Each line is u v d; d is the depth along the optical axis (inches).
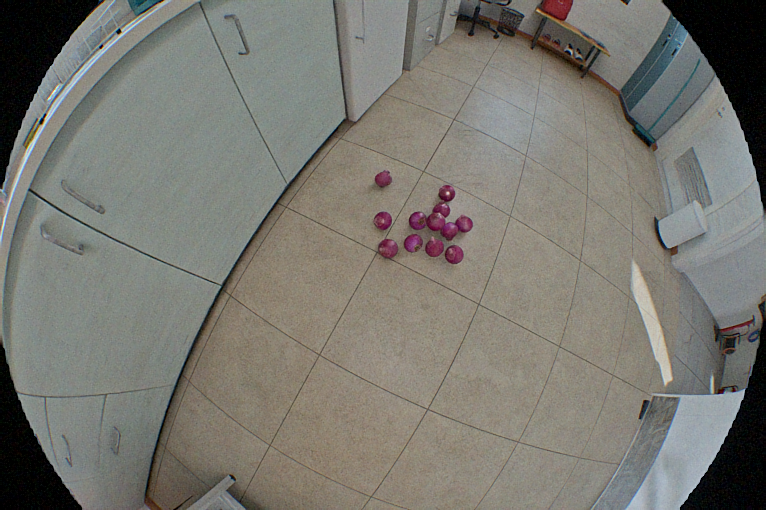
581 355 34.01
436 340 34.98
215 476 26.84
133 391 19.14
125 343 17.30
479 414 31.78
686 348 32.78
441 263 38.20
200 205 22.45
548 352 34.34
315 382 32.92
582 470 27.21
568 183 43.99
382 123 46.22
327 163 43.05
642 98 43.53
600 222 41.66
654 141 49.02
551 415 31.21
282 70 21.97
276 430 30.47
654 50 28.72
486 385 33.06
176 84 12.38
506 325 35.63
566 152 46.80
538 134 47.77
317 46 23.76
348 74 33.24
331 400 32.25
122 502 12.53
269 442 29.79
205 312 30.67
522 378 33.25
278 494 27.00
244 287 36.47
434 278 37.53
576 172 45.16
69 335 9.85
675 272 39.07
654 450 19.89
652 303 36.62
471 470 29.01
